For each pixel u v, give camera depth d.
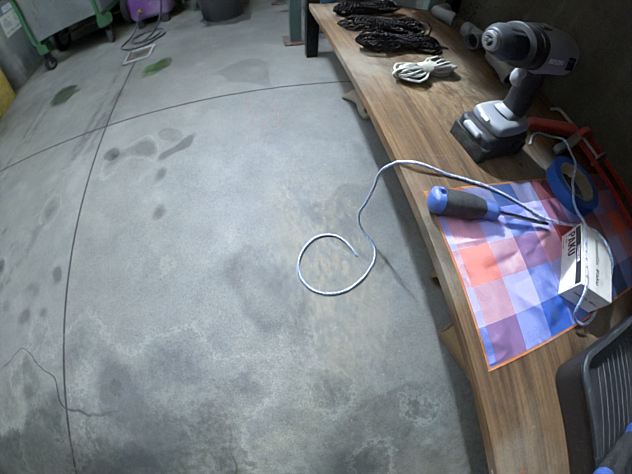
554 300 0.294
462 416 0.404
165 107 0.721
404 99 0.448
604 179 0.379
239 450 0.374
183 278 0.500
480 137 0.360
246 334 0.462
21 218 0.543
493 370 0.259
